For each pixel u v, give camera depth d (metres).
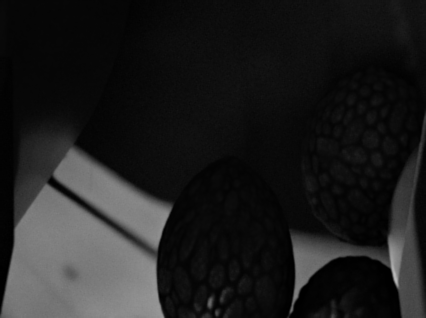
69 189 0.331
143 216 0.326
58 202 0.334
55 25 0.244
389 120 0.263
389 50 0.283
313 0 0.285
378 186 0.263
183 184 0.317
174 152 0.315
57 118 0.257
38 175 0.262
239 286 0.256
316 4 0.285
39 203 0.337
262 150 0.305
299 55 0.291
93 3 0.260
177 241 0.261
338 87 0.271
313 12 0.286
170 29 0.301
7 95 0.111
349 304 0.254
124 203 0.326
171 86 0.307
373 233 0.270
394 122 0.263
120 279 0.337
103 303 0.342
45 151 0.258
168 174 0.318
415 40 0.280
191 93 0.306
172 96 0.308
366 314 0.253
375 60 0.285
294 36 0.290
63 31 0.248
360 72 0.271
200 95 0.305
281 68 0.294
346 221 0.269
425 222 0.112
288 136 0.301
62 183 0.331
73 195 0.331
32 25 0.235
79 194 0.331
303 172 0.275
